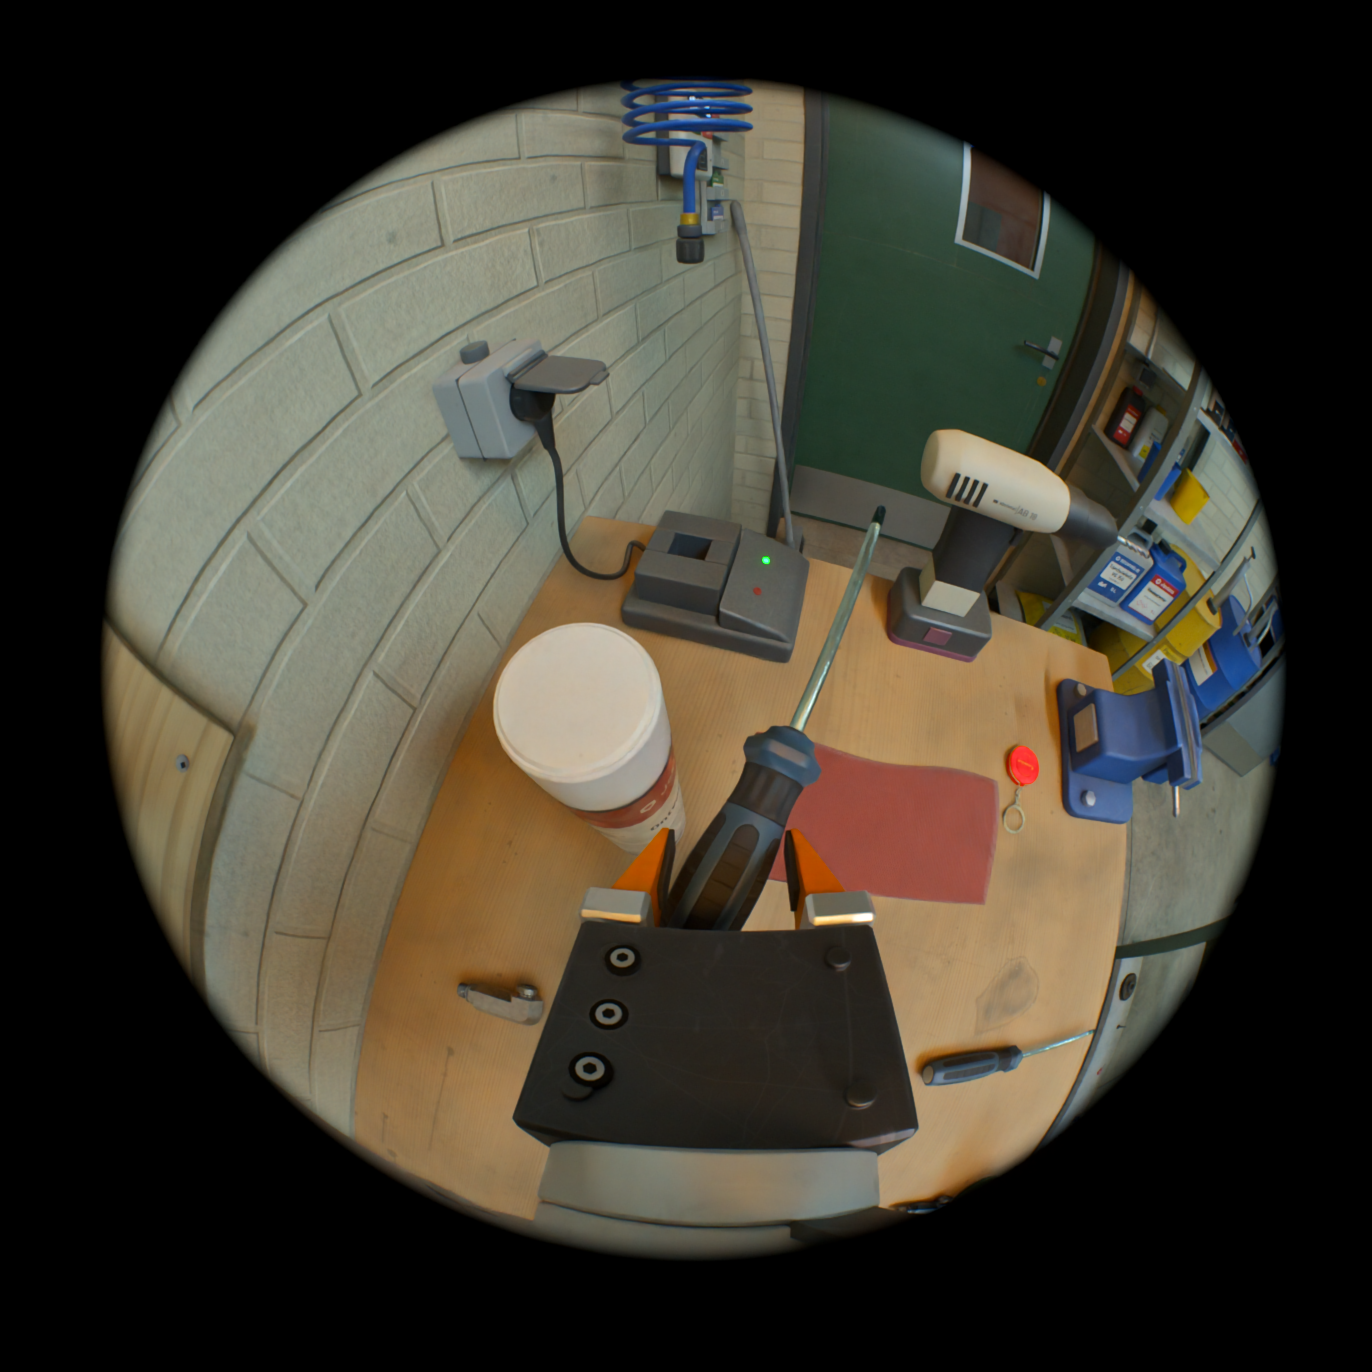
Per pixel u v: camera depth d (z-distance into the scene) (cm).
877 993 7.2
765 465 147.8
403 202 11.1
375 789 28.9
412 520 27.4
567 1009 7.1
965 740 39.1
